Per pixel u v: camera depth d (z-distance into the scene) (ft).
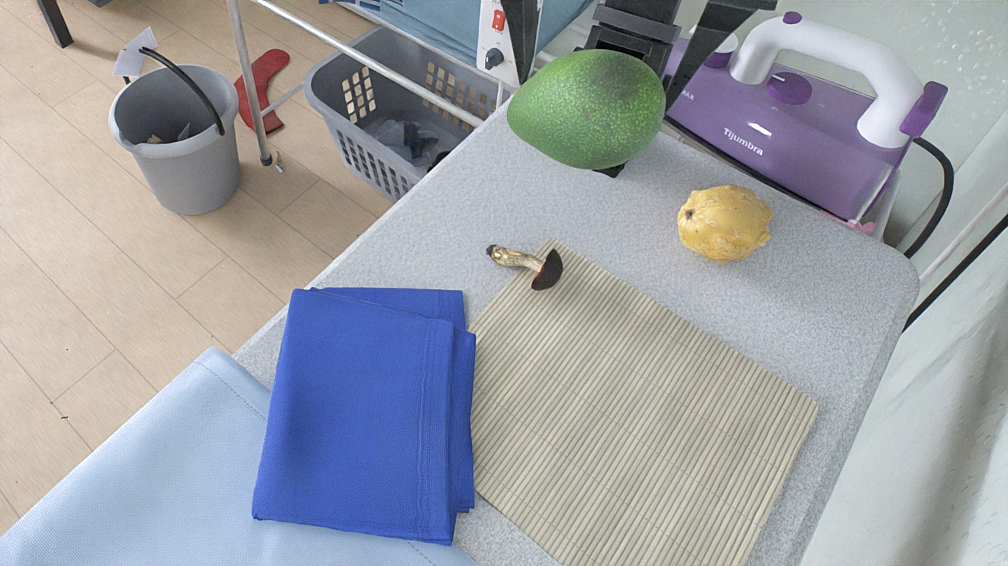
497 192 2.177
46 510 1.586
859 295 1.903
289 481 1.586
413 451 1.628
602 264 1.992
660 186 2.174
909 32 4.078
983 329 2.229
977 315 2.365
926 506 1.857
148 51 5.047
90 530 1.554
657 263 1.989
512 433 1.672
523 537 1.534
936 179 4.440
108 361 4.944
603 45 1.954
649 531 1.524
